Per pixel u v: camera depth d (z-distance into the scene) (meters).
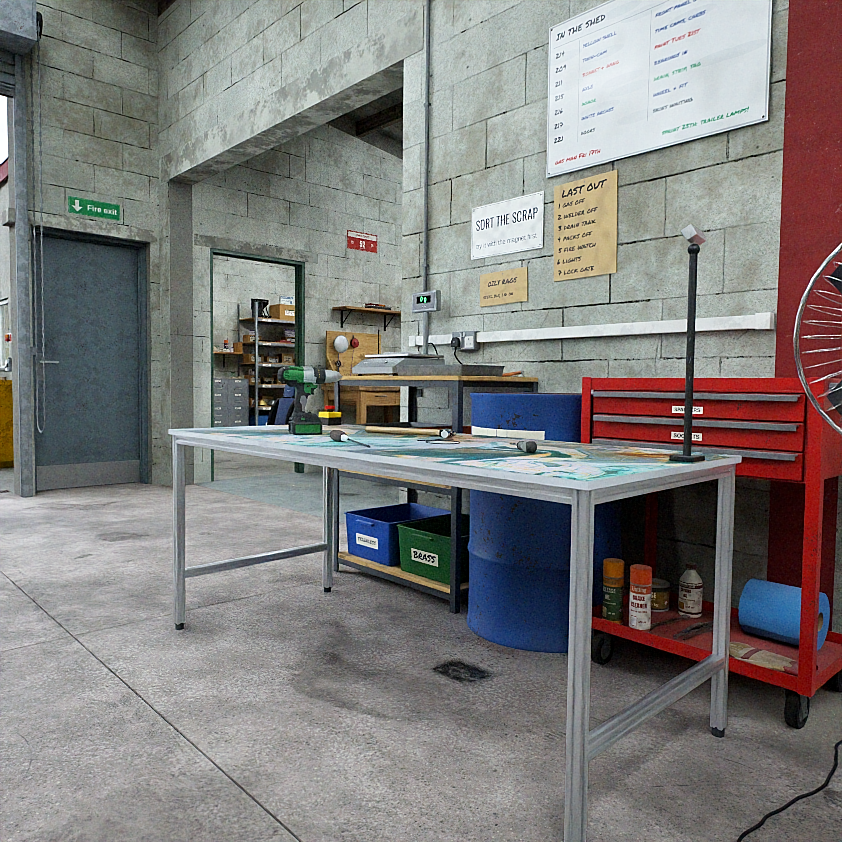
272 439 2.102
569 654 1.311
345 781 1.573
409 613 2.728
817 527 1.718
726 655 1.786
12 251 5.347
